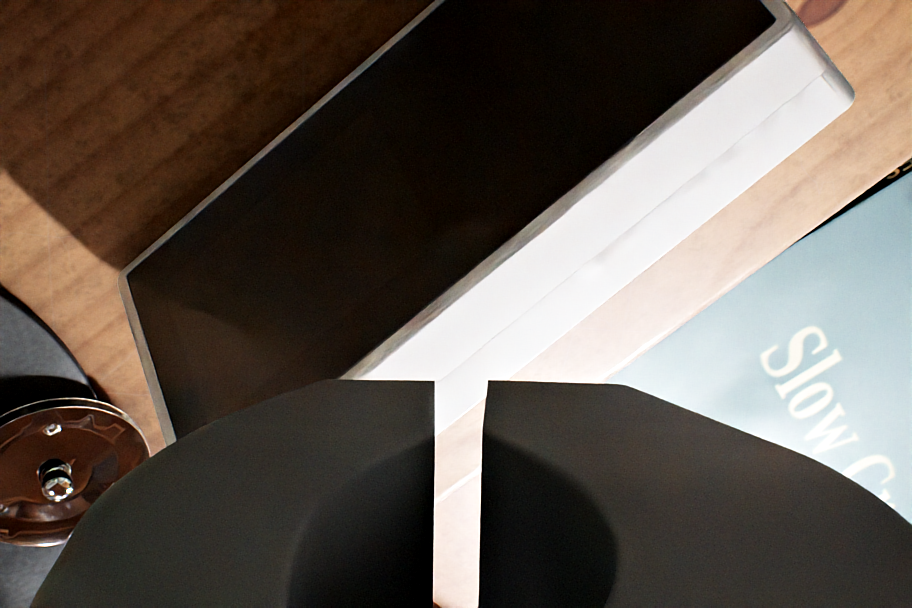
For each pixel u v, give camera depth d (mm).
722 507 136
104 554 126
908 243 501
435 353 309
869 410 543
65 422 377
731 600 121
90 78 334
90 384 379
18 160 340
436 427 321
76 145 342
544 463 147
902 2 386
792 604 120
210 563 125
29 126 336
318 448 150
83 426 380
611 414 166
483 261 302
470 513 526
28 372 369
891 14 387
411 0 345
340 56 348
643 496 138
